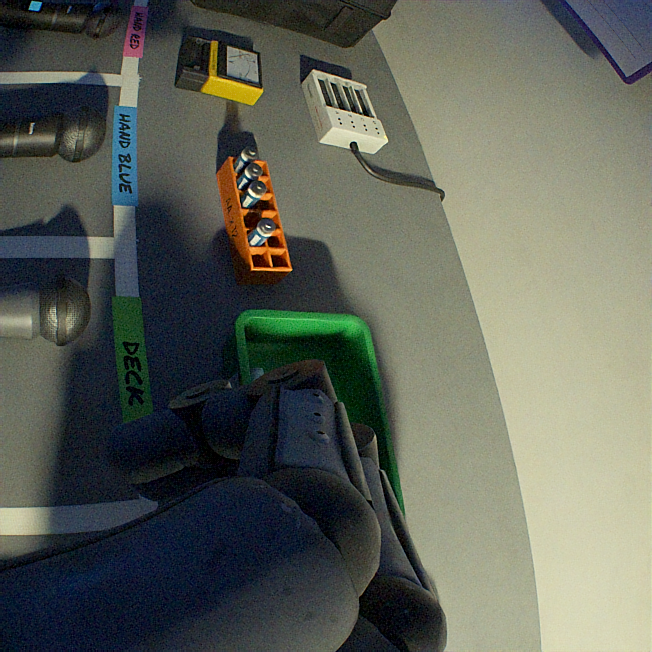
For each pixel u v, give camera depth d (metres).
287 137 0.521
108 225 0.369
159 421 0.086
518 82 0.547
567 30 0.466
